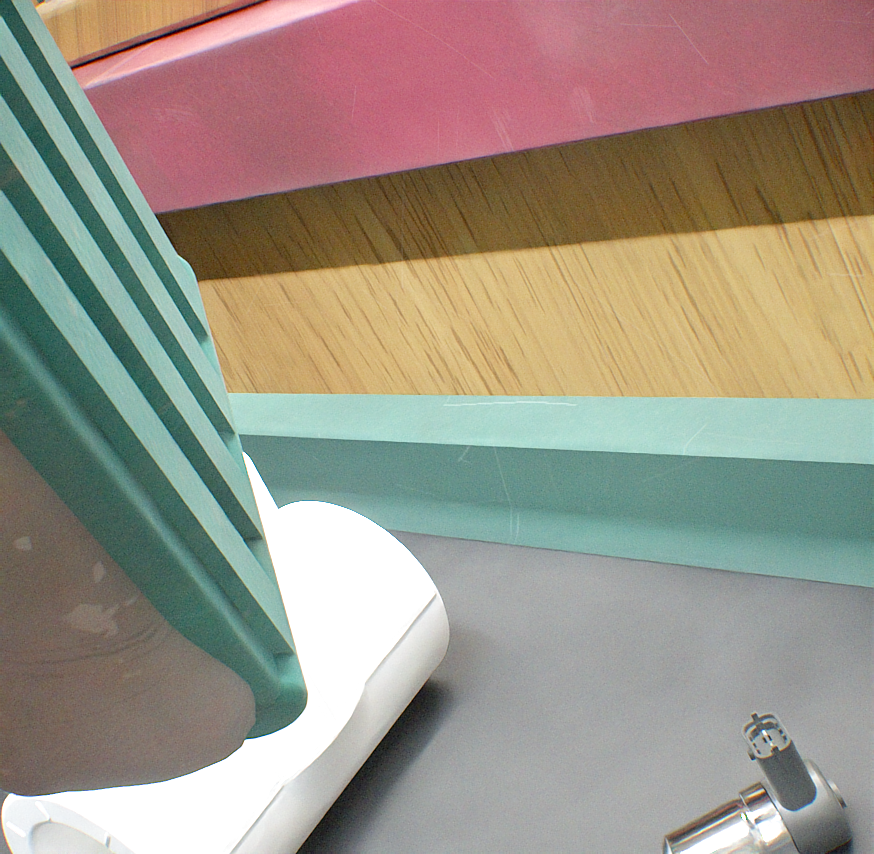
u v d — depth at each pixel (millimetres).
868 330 267
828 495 191
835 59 226
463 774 194
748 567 206
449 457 245
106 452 51
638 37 248
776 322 280
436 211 328
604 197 291
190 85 343
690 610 201
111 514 52
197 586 58
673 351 304
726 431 203
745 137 260
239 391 438
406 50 288
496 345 342
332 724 186
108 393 51
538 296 322
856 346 271
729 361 295
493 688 207
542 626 214
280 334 403
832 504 191
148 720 61
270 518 185
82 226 56
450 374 361
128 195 68
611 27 251
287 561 185
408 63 290
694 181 273
